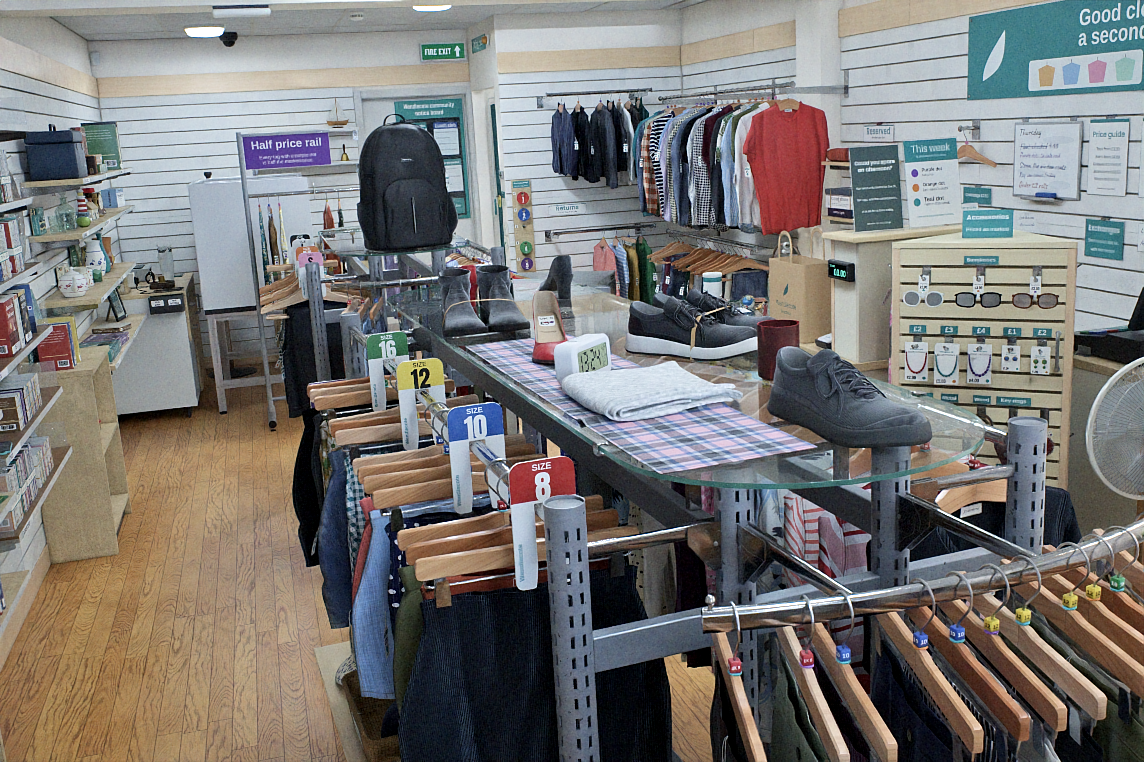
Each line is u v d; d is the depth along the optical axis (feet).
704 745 10.619
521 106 27.213
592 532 5.487
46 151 17.499
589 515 5.746
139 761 10.897
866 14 19.616
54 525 16.167
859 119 20.307
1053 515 6.350
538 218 27.921
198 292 29.405
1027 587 4.895
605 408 5.621
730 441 5.198
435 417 7.535
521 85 27.113
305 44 28.995
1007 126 16.387
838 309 12.995
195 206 23.644
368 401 8.805
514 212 27.628
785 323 6.433
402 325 13.664
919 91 18.413
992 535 4.726
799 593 5.282
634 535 4.948
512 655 5.438
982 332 11.279
